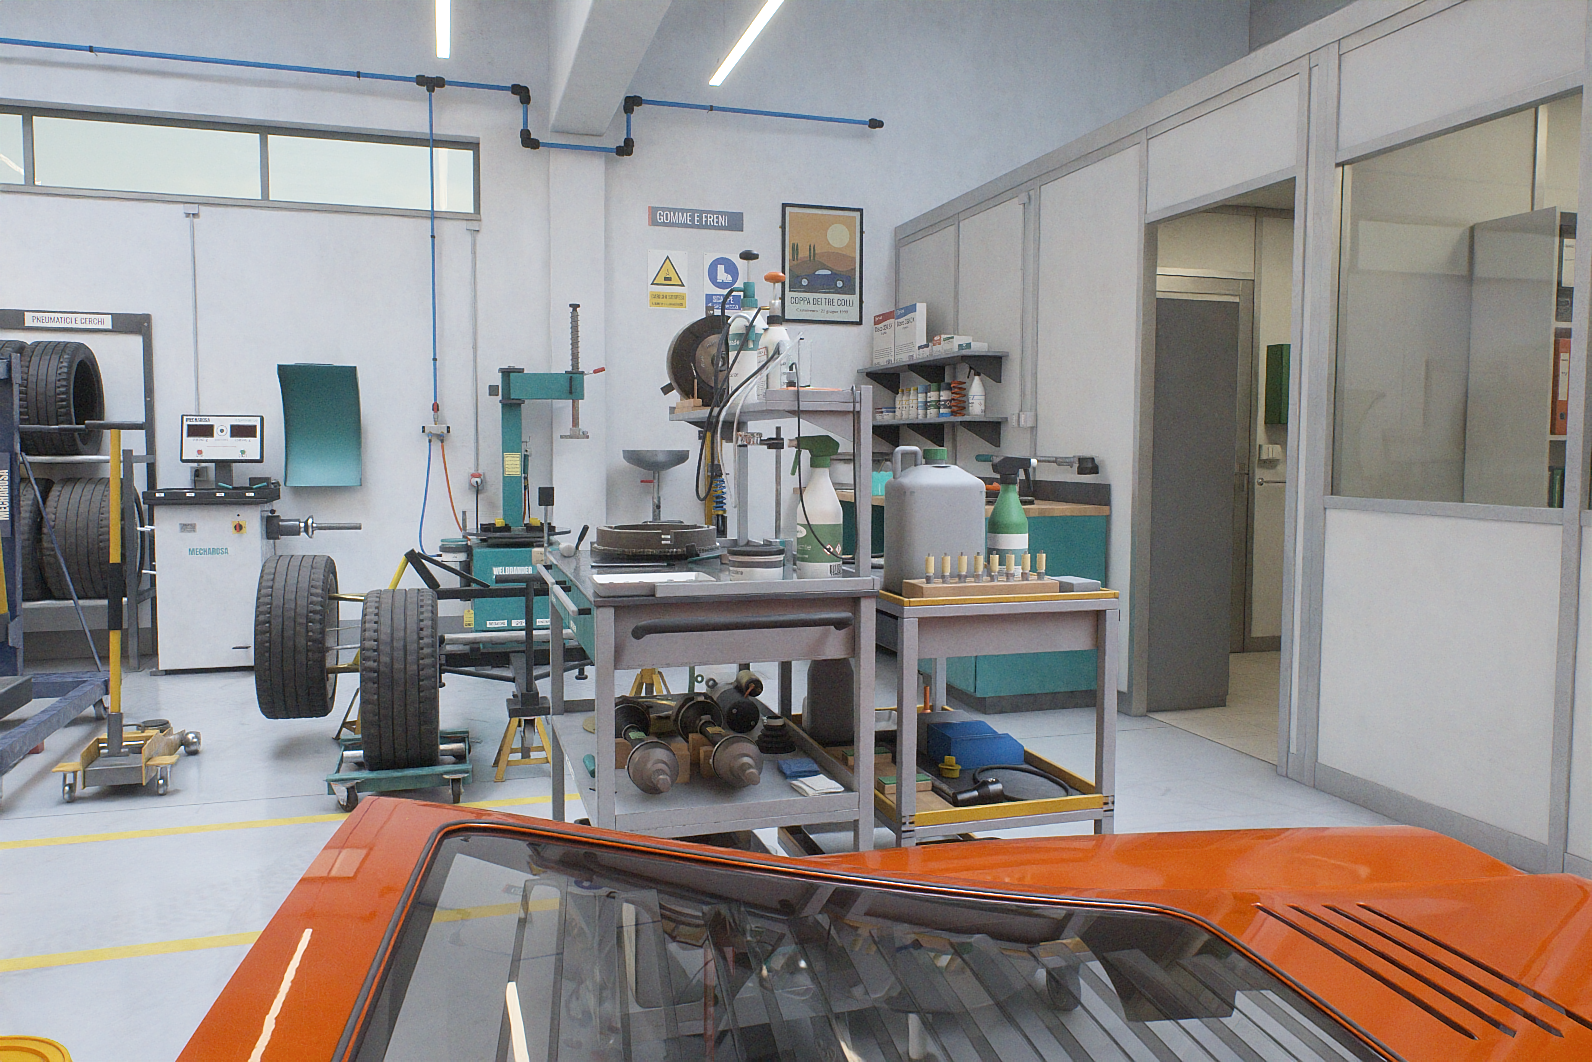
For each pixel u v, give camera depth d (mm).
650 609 1963
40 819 3513
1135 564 4891
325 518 6515
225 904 2870
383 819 1189
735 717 2603
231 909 2839
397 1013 810
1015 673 4978
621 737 2378
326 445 6469
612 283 6915
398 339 6572
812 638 2055
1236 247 6319
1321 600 3863
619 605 1913
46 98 5984
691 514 7148
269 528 5959
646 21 4957
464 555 6004
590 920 2421
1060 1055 2174
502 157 6681
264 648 4005
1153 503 4942
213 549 5727
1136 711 4934
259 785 3874
